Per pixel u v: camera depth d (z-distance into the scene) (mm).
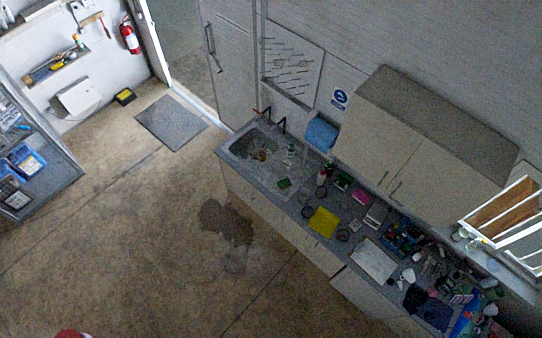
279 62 2108
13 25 2370
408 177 1526
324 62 1825
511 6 950
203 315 2653
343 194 2377
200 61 4517
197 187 3359
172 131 3770
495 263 1802
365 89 1423
